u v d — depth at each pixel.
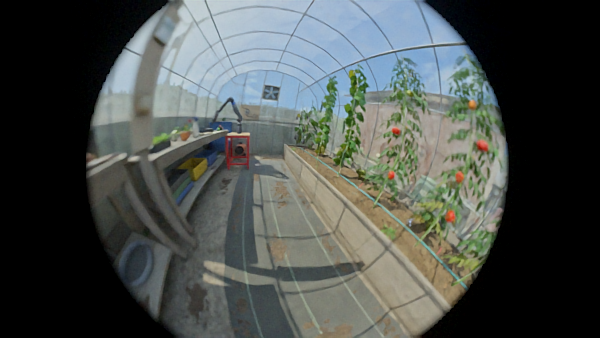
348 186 1.073
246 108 2.173
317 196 1.184
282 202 1.188
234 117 2.242
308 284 0.383
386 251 0.342
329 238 0.787
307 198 1.343
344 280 0.389
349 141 1.130
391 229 0.476
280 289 0.332
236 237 0.637
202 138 0.771
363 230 0.562
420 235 0.320
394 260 0.260
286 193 1.369
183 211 0.460
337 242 0.744
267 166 2.107
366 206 0.752
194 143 0.631
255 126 2.557
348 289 0.308
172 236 0.310
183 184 0.587
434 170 0.884
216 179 1.307
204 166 1.061
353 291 0.281
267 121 2.612
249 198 1.134
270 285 0.348
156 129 0.375
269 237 0.728
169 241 0.182
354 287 0.312
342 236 0.743
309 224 0.934
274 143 2.948
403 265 0.187
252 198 1.147
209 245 0.465
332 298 0.263
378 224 0.548
